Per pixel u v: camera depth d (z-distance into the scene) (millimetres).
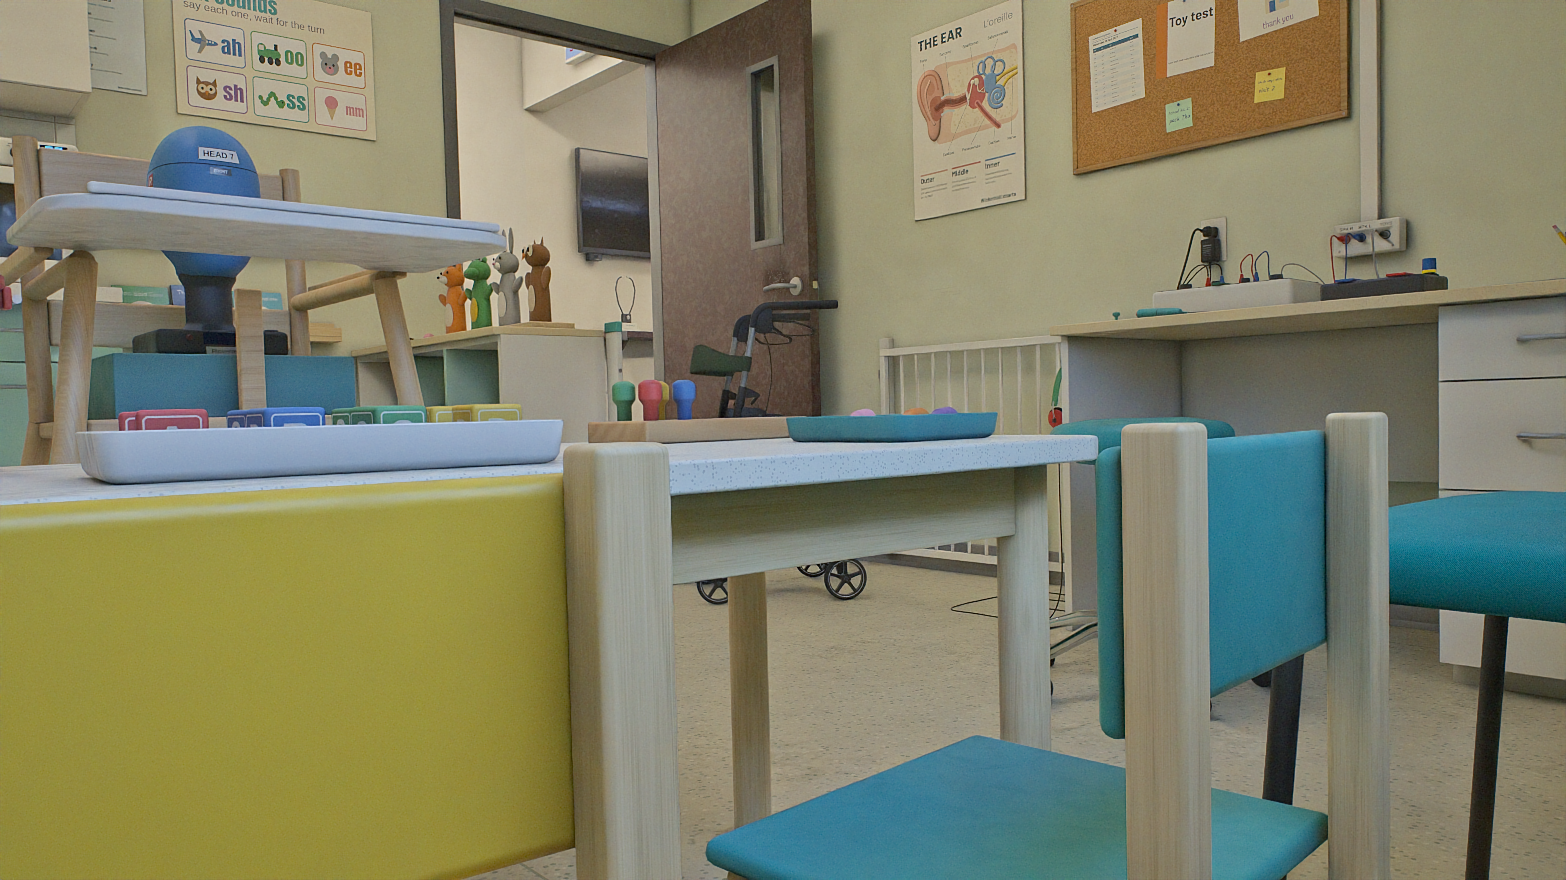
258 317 1287
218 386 1297
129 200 987
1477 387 1977
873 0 3849
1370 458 627
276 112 3595
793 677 2268
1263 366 2801
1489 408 1964
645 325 6347
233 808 309
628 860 352
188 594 302
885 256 3858
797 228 3908
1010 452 908
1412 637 2495
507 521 356
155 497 302
